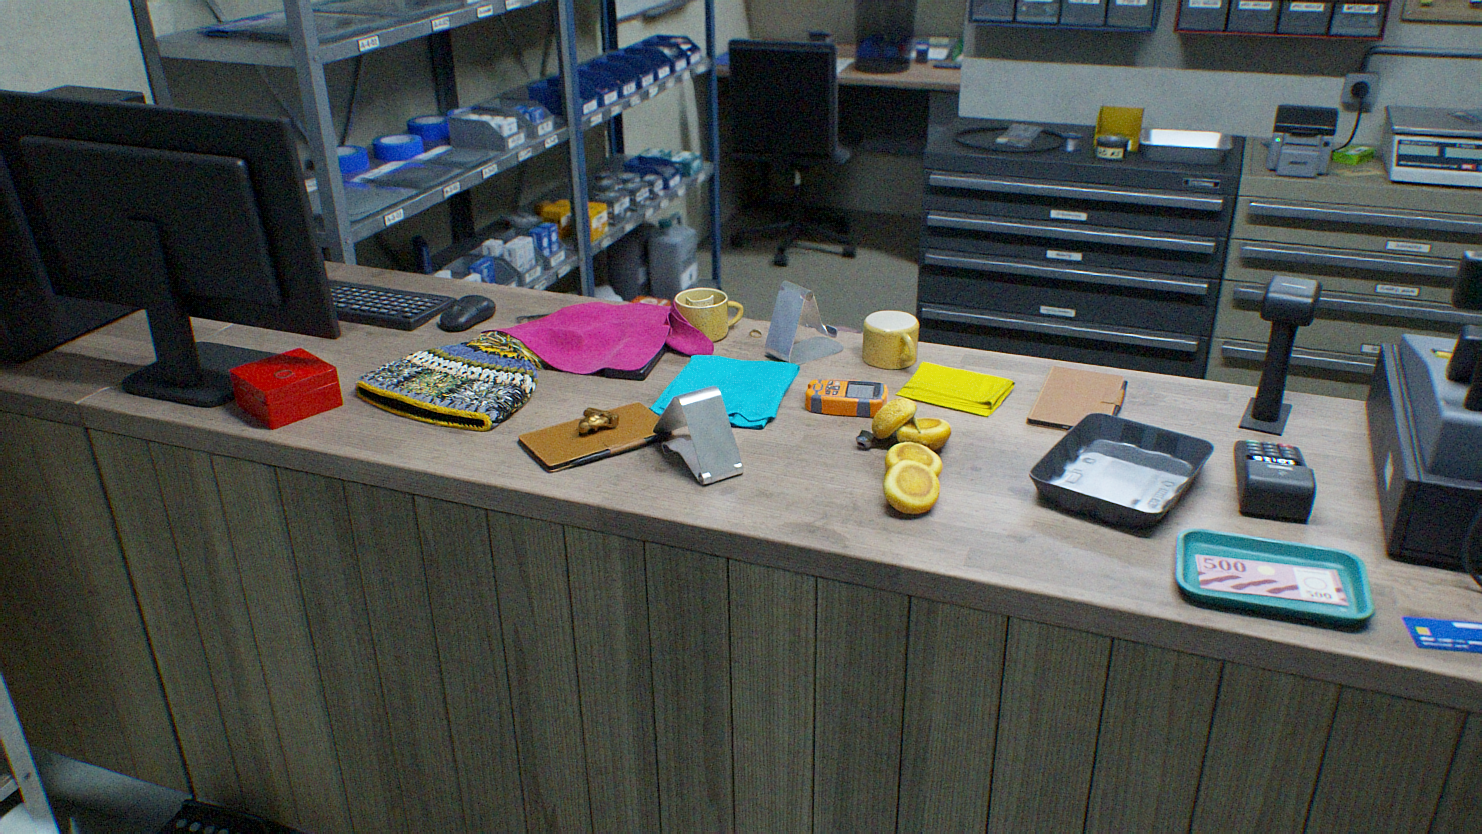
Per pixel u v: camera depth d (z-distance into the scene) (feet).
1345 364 9.495
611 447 5.445
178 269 5.820
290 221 5.516
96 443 6.102
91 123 5.656
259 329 6.828
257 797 6.973
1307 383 9.773
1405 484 4.514
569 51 10.505
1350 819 4.441
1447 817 4.297
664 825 5.819
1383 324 9.373
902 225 17.942
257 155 5.391
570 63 10.551
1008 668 4.696
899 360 6.228
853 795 5.286
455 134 10.052
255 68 8.969
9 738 6.541
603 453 5.417
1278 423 5.637
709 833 5.728
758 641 5.098
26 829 7.580
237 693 6.603
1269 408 5.627
